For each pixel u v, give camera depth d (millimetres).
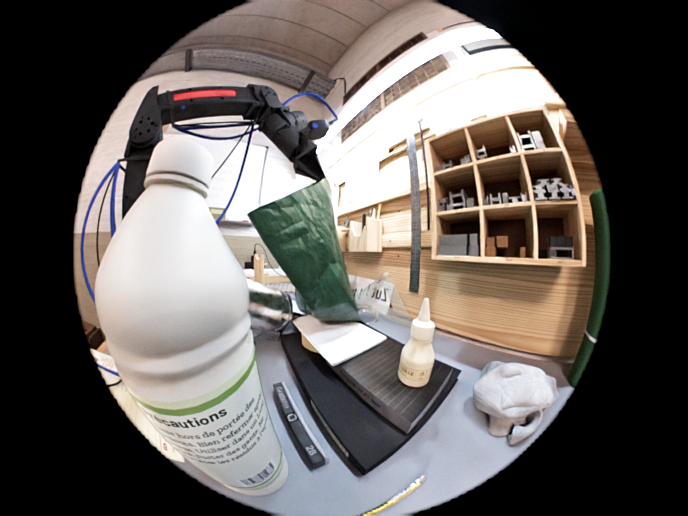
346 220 701
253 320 237
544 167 121
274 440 61
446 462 53
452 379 161
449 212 249
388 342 250
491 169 199
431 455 69
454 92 273
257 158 880
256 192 898
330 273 257
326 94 1054
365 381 159
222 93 157
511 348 213
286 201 210
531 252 151
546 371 91
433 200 274
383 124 508
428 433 99
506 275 239
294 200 224
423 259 416
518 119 118
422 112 380
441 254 267
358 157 663
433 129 346
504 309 235
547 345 131
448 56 239
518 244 207
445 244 264
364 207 613
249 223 852
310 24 503
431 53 179
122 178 340
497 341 234
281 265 203
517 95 120
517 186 197
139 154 87
